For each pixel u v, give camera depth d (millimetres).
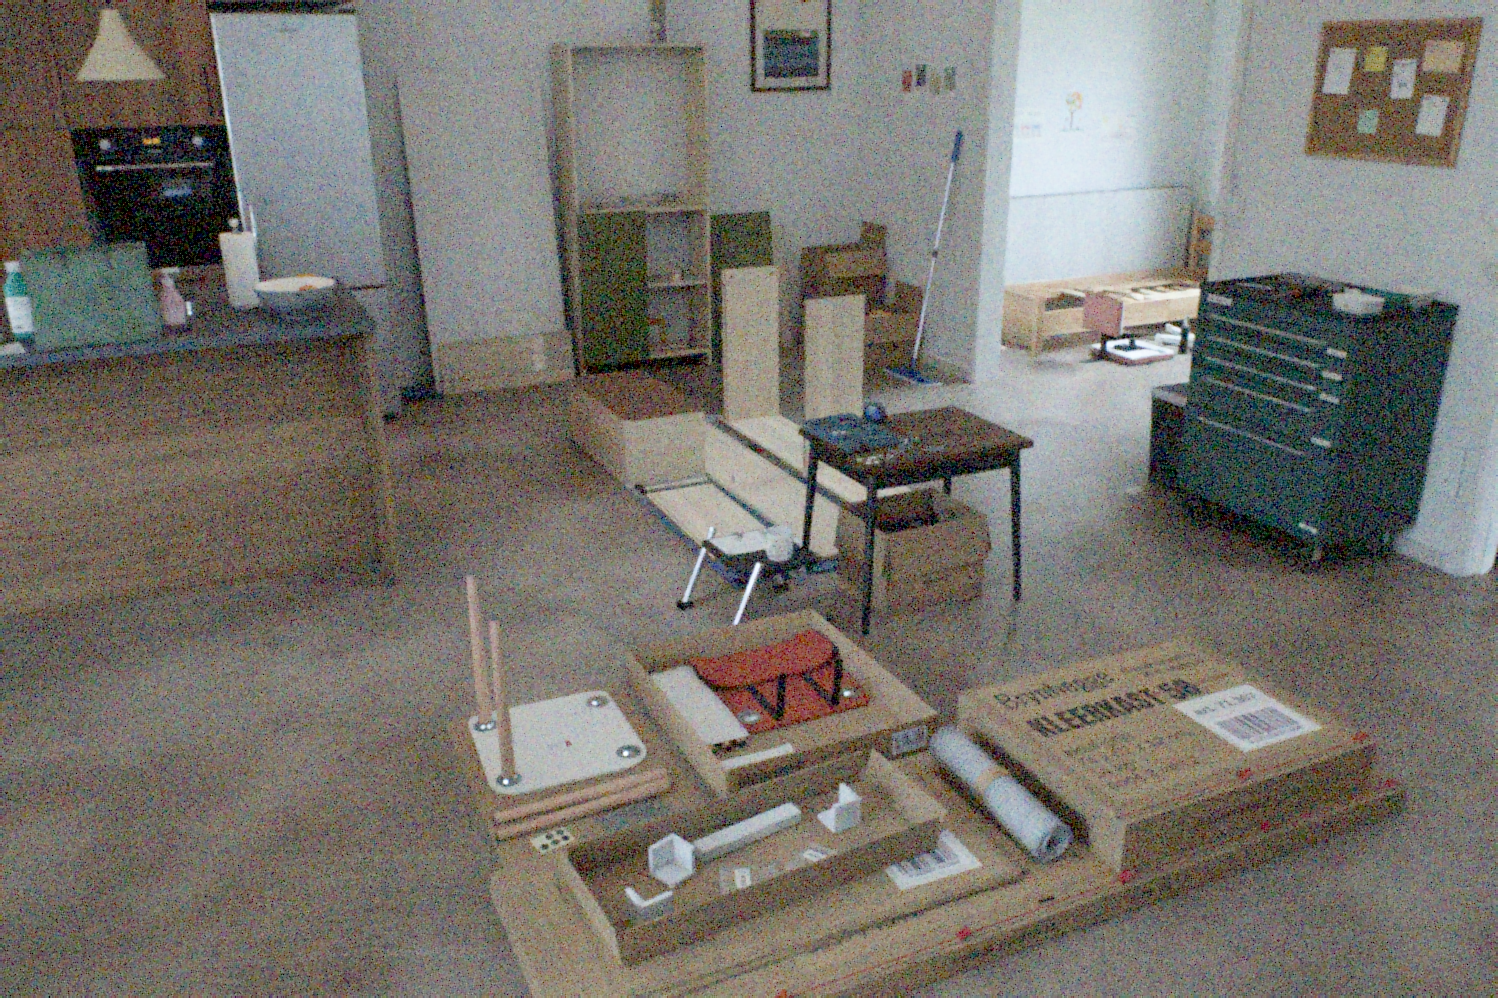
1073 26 7687
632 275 6622
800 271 7303
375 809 2949
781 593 4089
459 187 6326
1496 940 2491
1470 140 3902
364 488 4275
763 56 6873
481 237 6419
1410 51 4027
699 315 7024
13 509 3824
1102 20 7764
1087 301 7015
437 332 6414
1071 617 3901
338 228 5599
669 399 5229
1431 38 3955
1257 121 4642
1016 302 7220
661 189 6844
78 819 2920
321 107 5409
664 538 4552
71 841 2839
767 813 2727
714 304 7242
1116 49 7878
